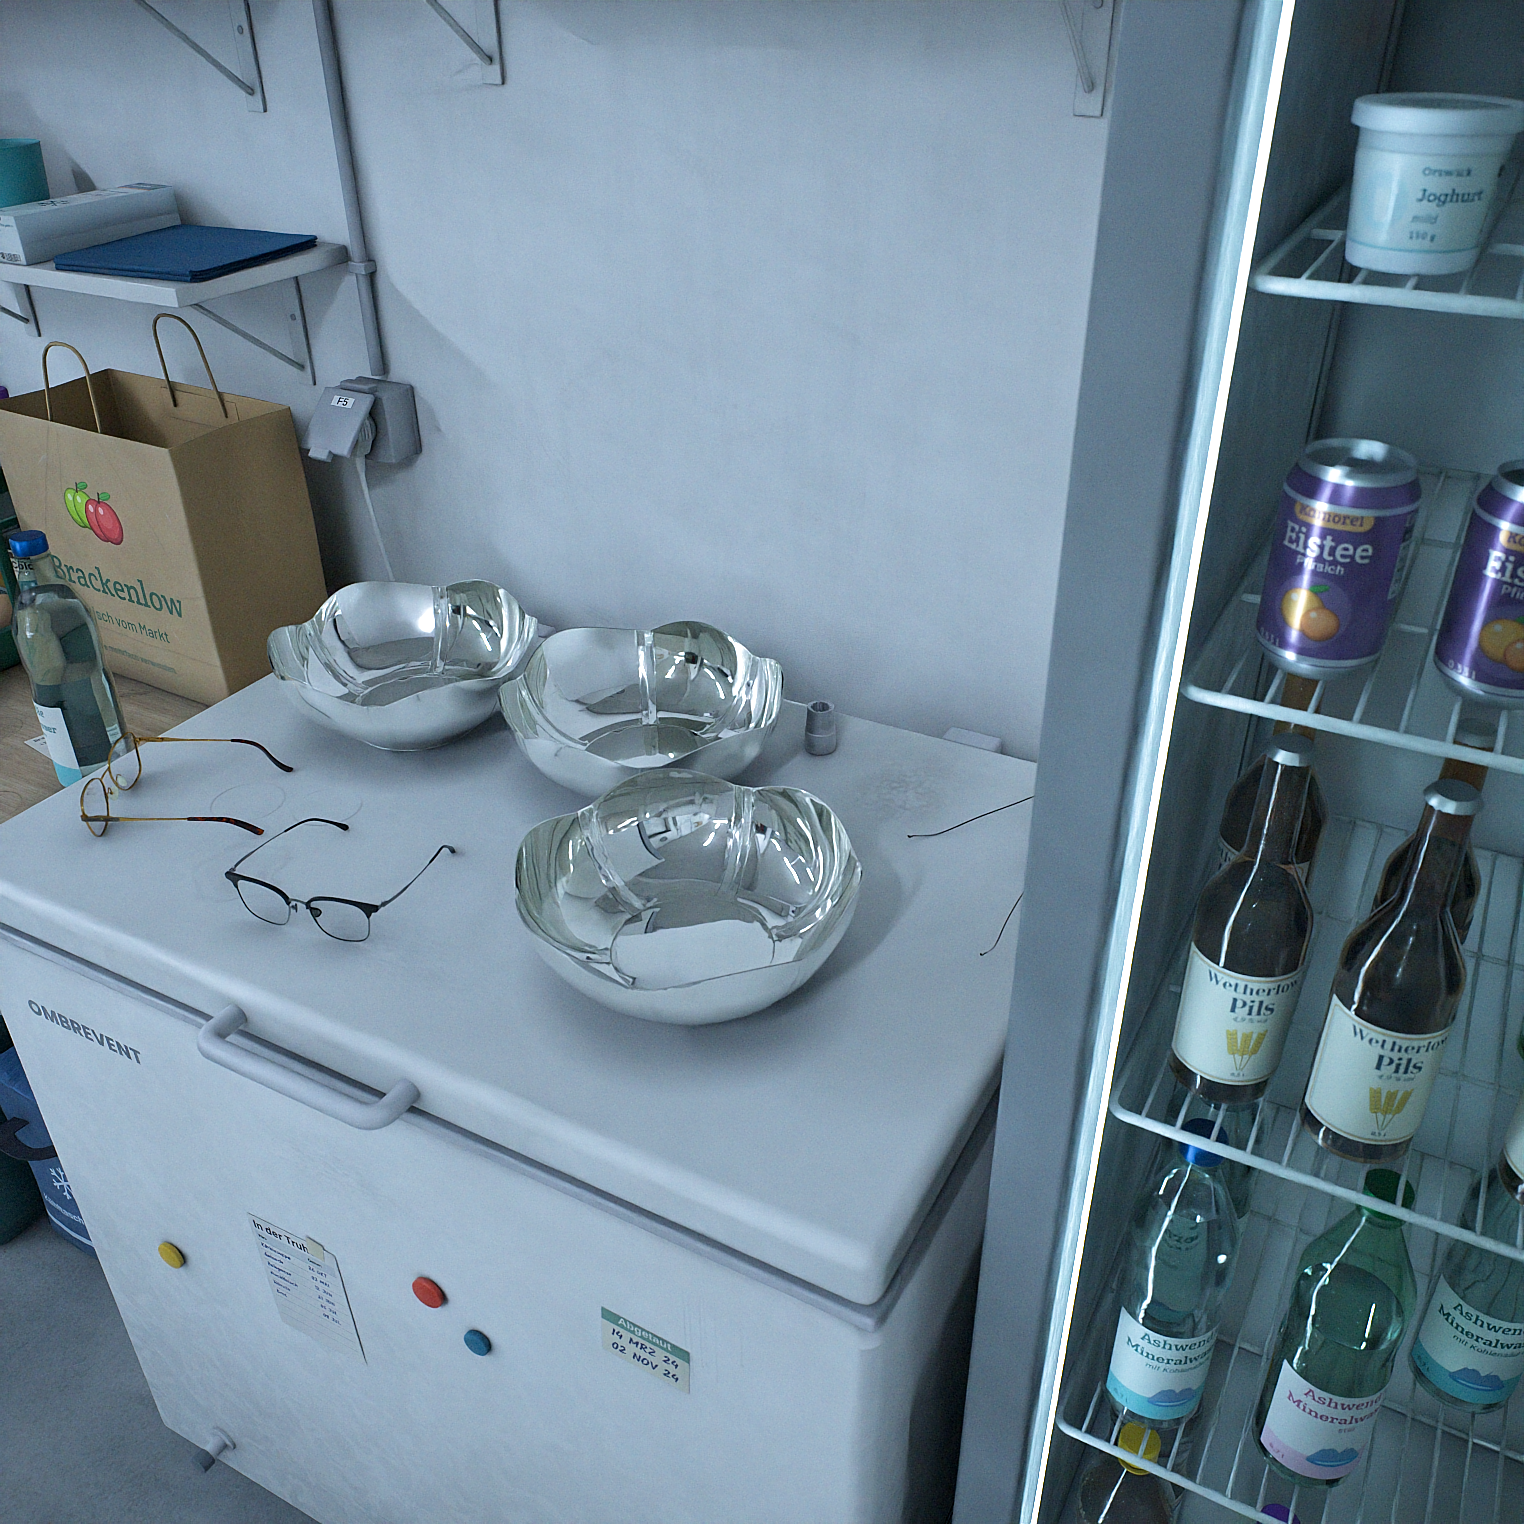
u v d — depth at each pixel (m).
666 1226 0.926
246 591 1.583
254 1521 1.565
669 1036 0.993
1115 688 0.649
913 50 1.155
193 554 1.500
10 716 1.608
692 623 1.345
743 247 1.314
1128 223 0.550
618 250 1.381
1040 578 1.327
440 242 1.481
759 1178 0.881
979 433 1.287
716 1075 0.959
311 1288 1.231
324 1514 1.493
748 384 1.381
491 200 1.425
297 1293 1.251
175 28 1.397
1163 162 0.533
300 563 1.637
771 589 1.486
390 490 1.691
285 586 1.629
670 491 1.489
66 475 1.550
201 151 1.582
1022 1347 0.908
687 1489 1.073
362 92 1.439
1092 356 0.582
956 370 1.269
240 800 1.263
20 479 1.604
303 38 1.442
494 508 1.623
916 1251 0.913
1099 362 0.581
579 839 1.090
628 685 1.360
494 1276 1.061
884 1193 0.870
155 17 1.377
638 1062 0.971
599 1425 1.093
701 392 1.412
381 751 1.336
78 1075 1.260
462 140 1.408
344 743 1.349
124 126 1.621
